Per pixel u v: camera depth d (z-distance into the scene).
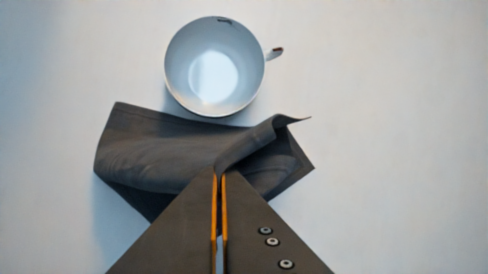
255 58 0.381
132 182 0.282
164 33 0.407
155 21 0.406
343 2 0.423
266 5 0.416
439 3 0.433
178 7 0.409
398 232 0.419
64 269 0.390
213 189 0.151
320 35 0.420
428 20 0.431
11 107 0.391
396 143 0.422
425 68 0.428
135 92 0.402
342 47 0.421
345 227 0.414
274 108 0.413
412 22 0.429
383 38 0.425
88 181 0.395
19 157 0.390
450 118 0.429
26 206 0.389
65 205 0.392
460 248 0.424
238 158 0.165
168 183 0.220
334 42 0.421
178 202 0.138
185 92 0.398
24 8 0.396
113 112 0.394
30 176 0.391
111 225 0.395
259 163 0.209
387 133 0.422
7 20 0.394
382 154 0.420
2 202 0.387
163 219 0.126
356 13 0.424
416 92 0.426
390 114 0.423
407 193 0.421
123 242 0.396
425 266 0.420
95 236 0.394
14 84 0.392
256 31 0.414
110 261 0.394
